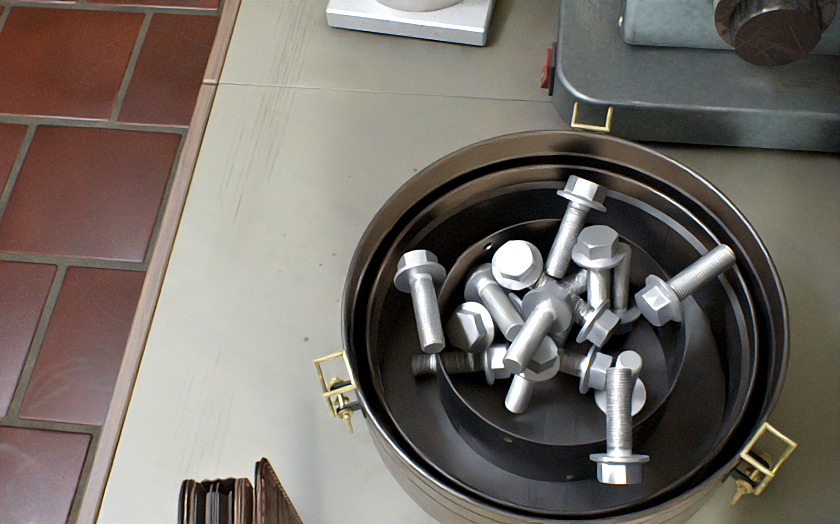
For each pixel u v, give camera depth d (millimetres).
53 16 1800
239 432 527
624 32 585
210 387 541
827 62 582
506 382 533
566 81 584
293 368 544
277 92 644
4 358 1455
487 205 551
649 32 579
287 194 603
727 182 593
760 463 453
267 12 680
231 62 658
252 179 610
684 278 485
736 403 479
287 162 615
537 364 482
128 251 1539
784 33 515
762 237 573
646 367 534
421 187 522
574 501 499
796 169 595
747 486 446
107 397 1416
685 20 568
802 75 578
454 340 508
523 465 491
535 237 534
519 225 520
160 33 1768
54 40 1770
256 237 588
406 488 490
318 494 508
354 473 513
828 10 521
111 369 1438
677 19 568
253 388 539
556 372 491
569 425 520
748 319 492
